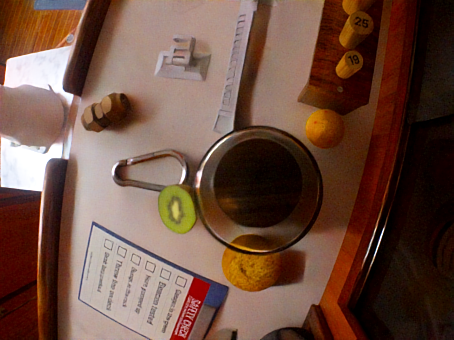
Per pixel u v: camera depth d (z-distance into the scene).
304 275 0.288
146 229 0.306
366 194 0.250
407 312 0.243
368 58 0.200
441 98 0.224
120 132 0.302
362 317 0.248
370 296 0.247
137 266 0.307
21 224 0.973
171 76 0.288
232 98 0.273
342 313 0.219
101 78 0.301
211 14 0.281
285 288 0.292
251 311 0.299
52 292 0.320
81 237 0.319
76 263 0.324
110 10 0.295
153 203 0.303
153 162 0.300
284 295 0.293
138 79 0.296
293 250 0.288
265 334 0.299
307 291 0.289
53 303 0.325
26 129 0.421
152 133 0.298
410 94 0.224
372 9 0.195
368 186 0.250
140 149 0.301
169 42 0.289
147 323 0.312
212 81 0.286
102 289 0.317
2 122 0.359
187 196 0.254
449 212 0.231
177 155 0.285
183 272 0.300
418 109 0.217
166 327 0.309
